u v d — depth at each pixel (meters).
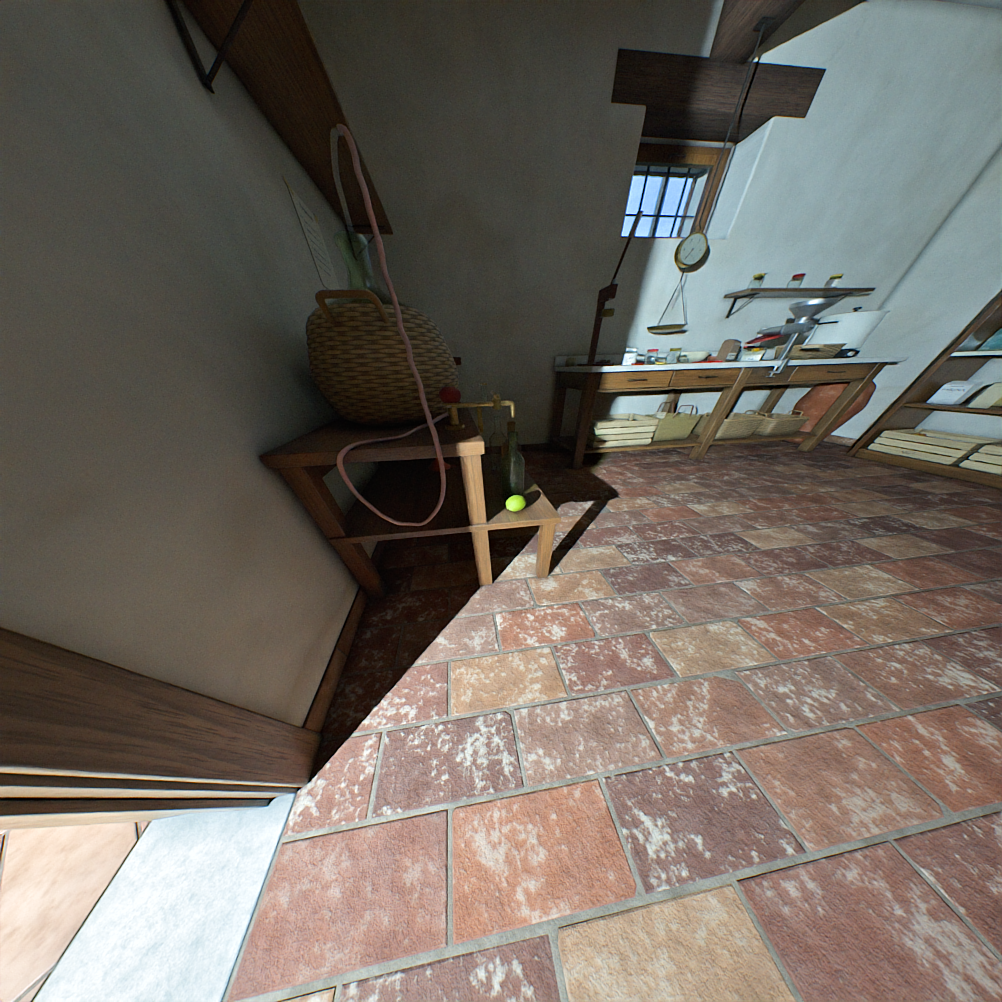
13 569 0.233
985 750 0.531
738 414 2.205
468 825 0.463
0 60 0.269
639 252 1.638
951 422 1.829
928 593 0.880
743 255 1.720
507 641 0.769
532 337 1.864
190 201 0.464
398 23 1.066
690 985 0.339
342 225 1.275
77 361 0.293
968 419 1.767
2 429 0.238
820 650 0.720
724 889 0.400
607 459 2.195
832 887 0.399
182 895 0.408
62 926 0.388
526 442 2.413
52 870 0.433
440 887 0.408
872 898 0.390
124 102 0.381
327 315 0.528
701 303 1.868
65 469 0.272
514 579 0.994
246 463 0.501
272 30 0.553
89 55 0.347
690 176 1.781
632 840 0.444
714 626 0.795
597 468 2.010
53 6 0.317
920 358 1.912
